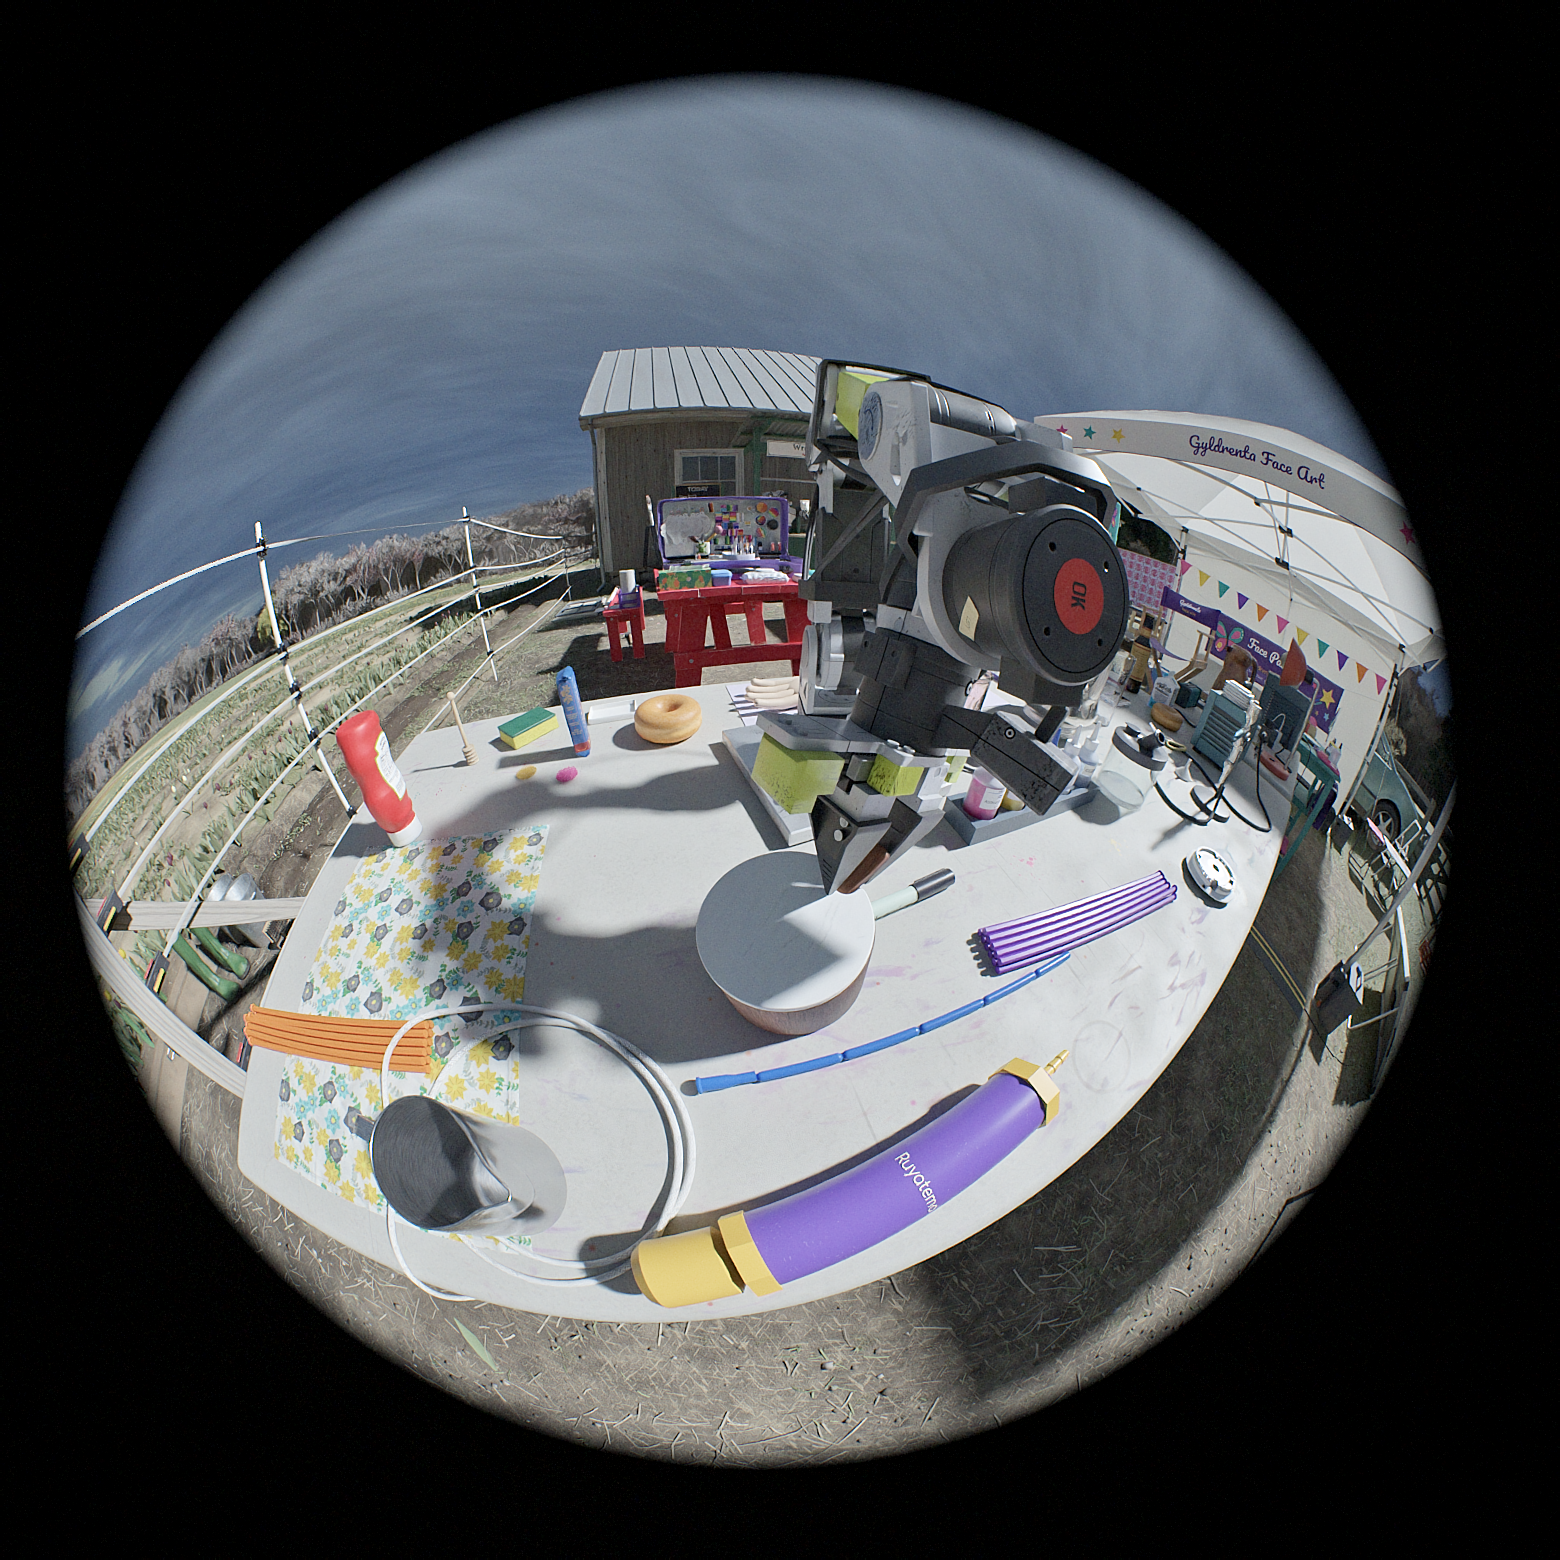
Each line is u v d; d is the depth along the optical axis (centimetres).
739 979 18.9
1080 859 33.3
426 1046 17.3
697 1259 8.2
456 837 35.9
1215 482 120.3
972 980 24.4
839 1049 21.3
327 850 108.8
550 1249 8.6
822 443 23.6
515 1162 9.9
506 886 31.3
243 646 4128.5
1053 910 27.2
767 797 39.9
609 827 38.6
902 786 17.5
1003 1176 12.2
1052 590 8.8
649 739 50.8
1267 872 24.6
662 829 38.6
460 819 38.5
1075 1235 24.9
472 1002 21.6
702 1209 12.6
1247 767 48.4
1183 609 169.6
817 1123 17.2
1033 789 13.4
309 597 4297.6
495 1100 16.0
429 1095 14.4
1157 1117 40.9
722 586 163.7
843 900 21.7
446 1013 19.6
